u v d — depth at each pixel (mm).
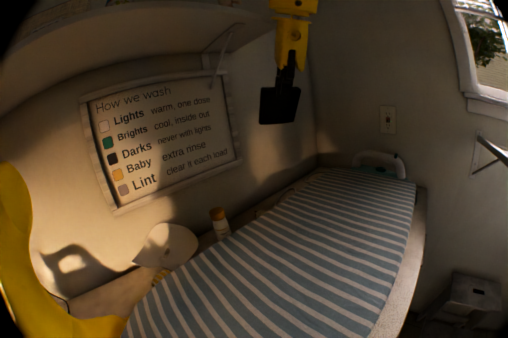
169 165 423
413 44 362
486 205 291
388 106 554
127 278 338
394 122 559
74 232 256
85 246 278
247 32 337
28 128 131
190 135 448
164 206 438
